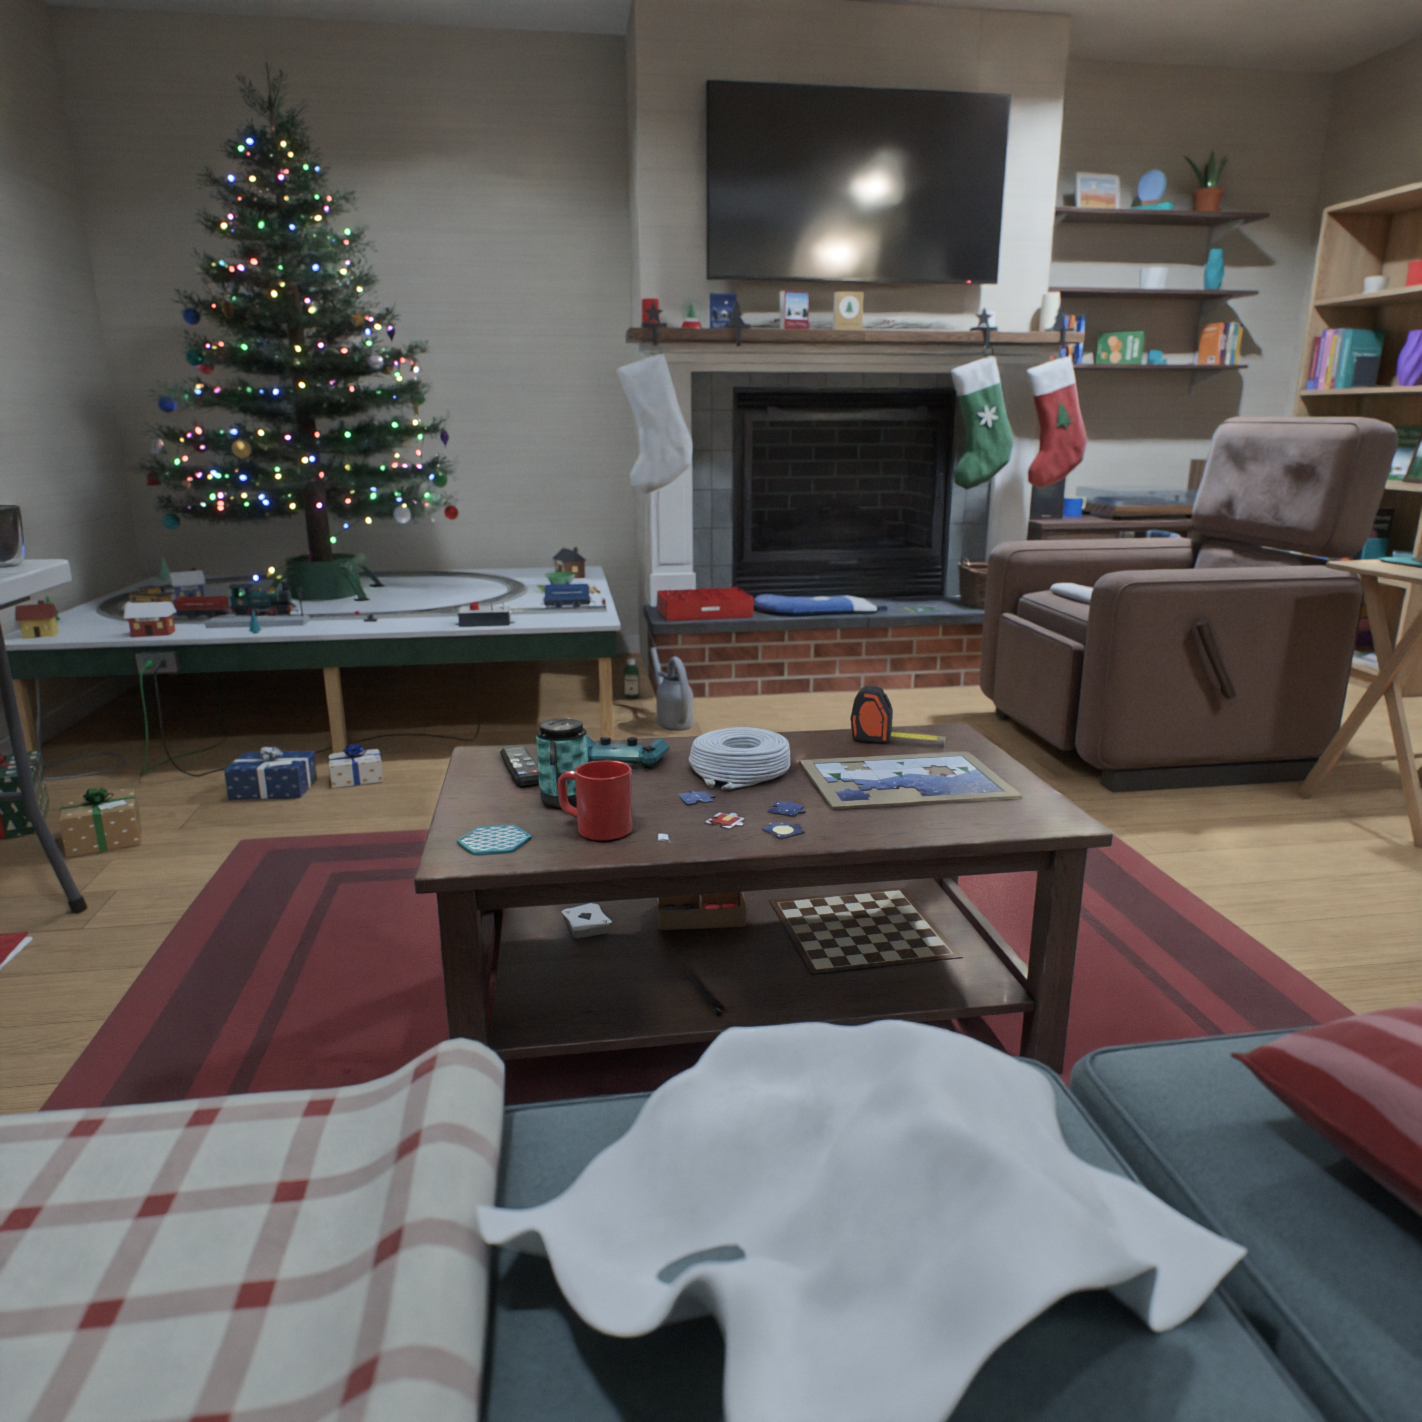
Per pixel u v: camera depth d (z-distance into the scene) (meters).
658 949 1.742
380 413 4.109
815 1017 1.544
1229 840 2.523
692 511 3.952
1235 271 4.477
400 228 3.933
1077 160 4.244
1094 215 4.146
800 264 3.697
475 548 4.315
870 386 3.921
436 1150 0.730
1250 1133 0.842
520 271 4.040
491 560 4.339
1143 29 3.819
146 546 4.115
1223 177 4.355
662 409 3.584
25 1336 0.630
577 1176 0.788
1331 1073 0.768
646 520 3.946
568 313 4.111
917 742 1.883
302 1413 0.572
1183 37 3.900
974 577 3.897
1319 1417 0.612
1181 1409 0.596
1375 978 1.903
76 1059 1.670
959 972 1.668
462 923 1.385
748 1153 0.754
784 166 3.597
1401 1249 0.726
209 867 2.383
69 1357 0.615
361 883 2.283
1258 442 3.098
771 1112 0.777
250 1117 0.822
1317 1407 0.643
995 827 1.493
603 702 3.238
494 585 3.885
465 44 3.795
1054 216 4.165
